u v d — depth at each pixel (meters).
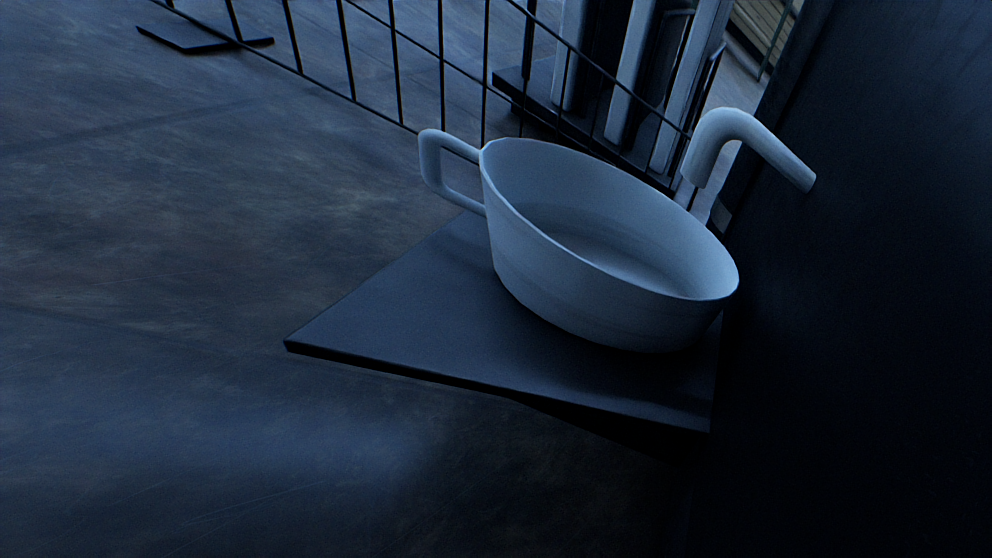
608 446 0.411
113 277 0.244
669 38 0.798
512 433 0.353
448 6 0.682
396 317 0.225
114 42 0.315
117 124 0.288
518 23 0.831
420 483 0.289
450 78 0.576
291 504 0.241
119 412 0.218
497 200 0.233
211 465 0.229
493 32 0.737
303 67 0.420
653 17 0.604
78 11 0.311
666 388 0.339
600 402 0.286
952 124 0.165
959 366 0.117
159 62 0.329
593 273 0.257
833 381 0.181
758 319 0.328
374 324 0.215
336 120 0.411
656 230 0.401
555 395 0.264
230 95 0.353
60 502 0.192
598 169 0.338
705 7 0.599
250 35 0.394
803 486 0.173
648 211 0.386
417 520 0.276
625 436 0.340
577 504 0.356
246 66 0.378
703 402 0.361
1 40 0.271
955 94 0.171
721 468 0.282
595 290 0.269
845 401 0.166
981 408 0.105
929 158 0.173
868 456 0.140
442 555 0.275
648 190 0.372
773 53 4.175
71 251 0.239
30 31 0.284
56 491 0.192
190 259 0.273
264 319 0.282
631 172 0.727
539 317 0.291
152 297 0.251
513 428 0.356
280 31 0.426
